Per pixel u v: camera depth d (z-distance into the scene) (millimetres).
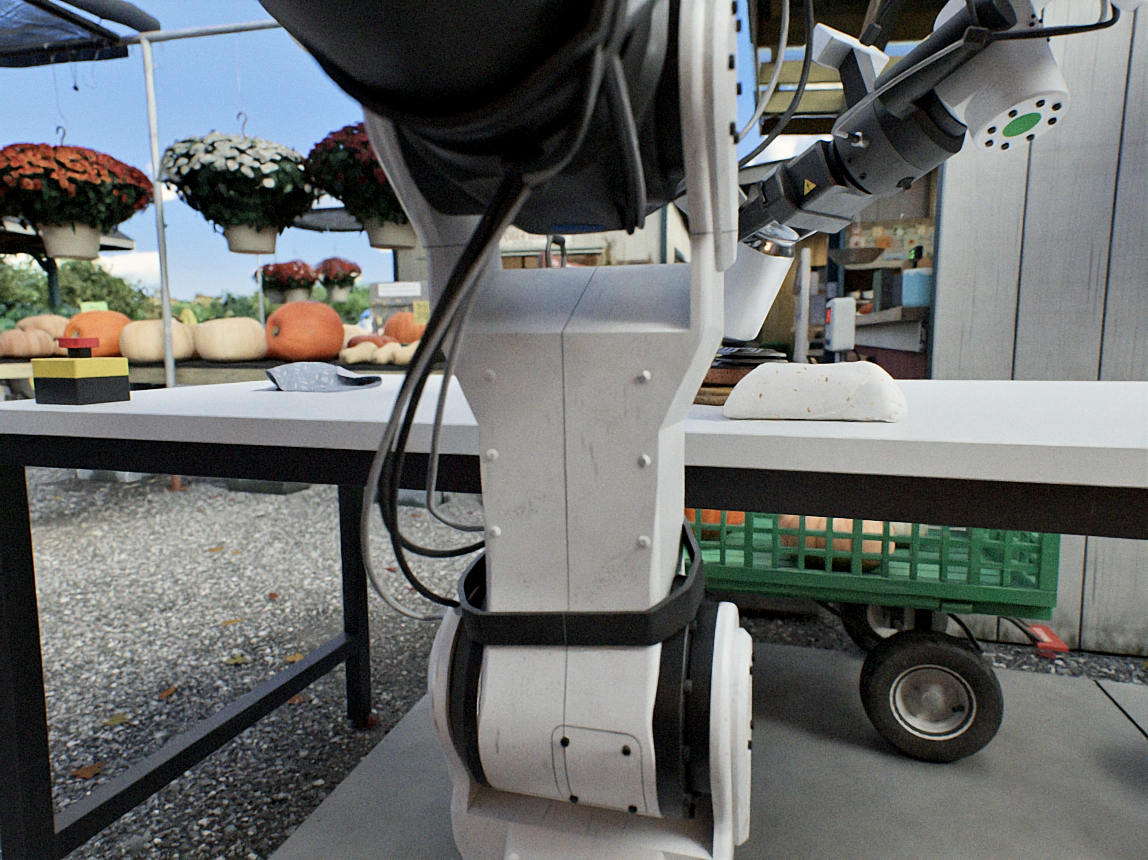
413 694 1755
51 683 1841
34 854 939
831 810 1316
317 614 2266
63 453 832
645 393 383
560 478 403
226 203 3654
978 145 591
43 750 942
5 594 890
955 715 1455
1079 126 1821
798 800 1343
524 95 240
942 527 1376
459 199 367
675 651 405
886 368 2751
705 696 406
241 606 2339
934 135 612
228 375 3979
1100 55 1795
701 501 612
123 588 2530
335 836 1259
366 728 1608
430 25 203
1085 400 833
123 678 1855
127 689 1802
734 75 357
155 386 7137
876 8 3326
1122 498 519
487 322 414
